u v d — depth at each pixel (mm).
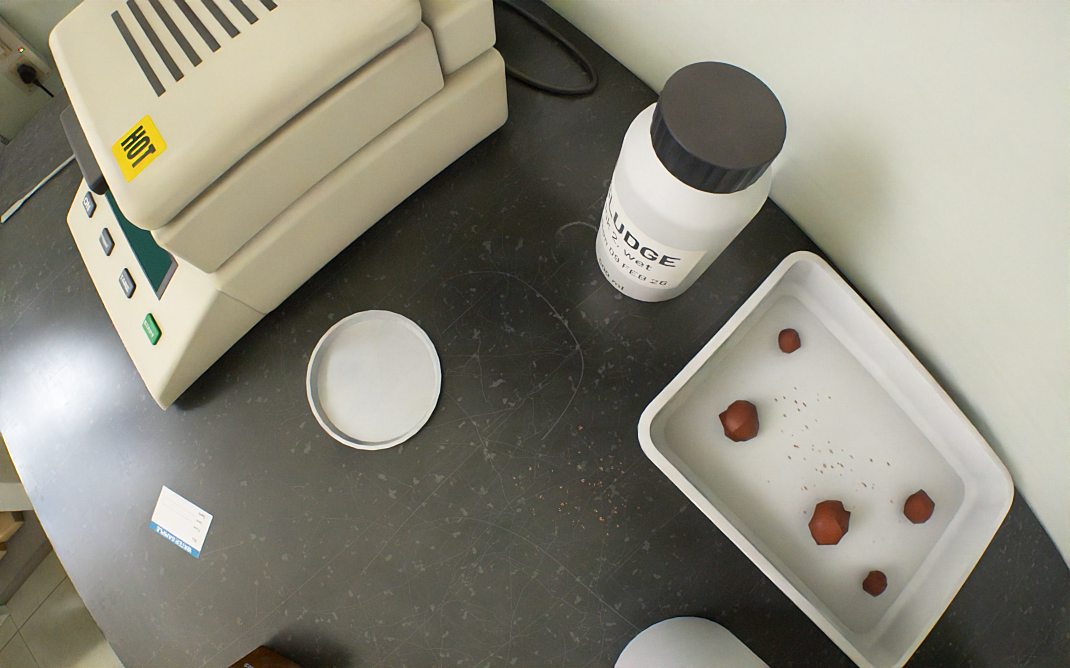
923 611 306
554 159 405
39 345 364
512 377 367
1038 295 245
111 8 236
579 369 369
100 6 237
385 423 357
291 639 321
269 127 234
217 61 223
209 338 325
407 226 391
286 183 275
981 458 330
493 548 340
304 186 289
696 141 214
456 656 323
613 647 326
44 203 395
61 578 1064
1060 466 297
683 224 250
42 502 333
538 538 342
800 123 326
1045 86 172
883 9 219
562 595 334
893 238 324
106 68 224
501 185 399
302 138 258
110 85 221
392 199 364
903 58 229
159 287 312
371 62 257
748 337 374
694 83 221
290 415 357
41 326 368
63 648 1017
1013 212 230
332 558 336
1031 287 247
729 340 368
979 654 318
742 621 330
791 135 341
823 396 365
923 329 354
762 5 279
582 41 433
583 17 425
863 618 327
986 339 303
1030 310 257
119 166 210
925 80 227
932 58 215
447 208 394
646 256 301
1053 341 252
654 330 376
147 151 211
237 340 355
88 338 366
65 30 233
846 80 271
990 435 353
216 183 240
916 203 288
